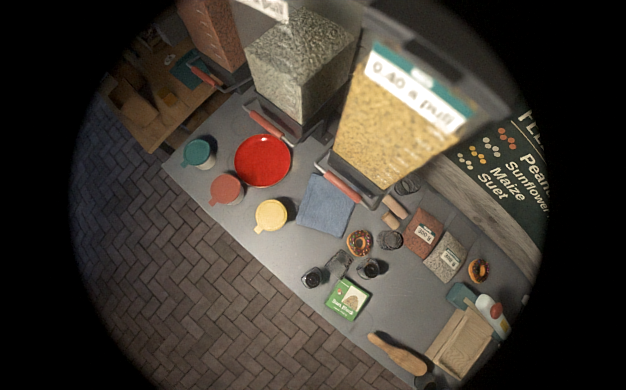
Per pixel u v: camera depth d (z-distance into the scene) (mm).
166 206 1696
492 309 592
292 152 903
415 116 260
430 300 796
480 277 779
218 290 1585
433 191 879
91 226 1650
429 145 283
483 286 806
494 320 618
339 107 882
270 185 837
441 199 873
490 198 660
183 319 1532
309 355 1502
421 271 817
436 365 745
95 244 1621
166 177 1746
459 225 853
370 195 567
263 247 828
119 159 1771
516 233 674
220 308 1557
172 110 937
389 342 765
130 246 1628
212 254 1631
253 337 1521
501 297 795
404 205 866
